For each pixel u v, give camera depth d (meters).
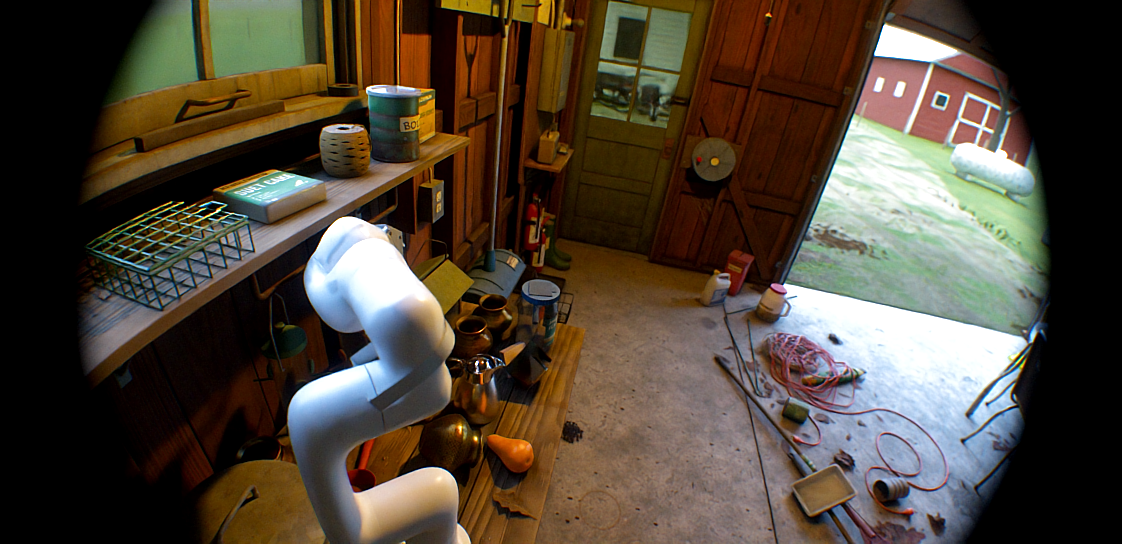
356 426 0.409
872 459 2.018
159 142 0.464
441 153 0.959
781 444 2.062
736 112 3.027
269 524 0.533
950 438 2.179
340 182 0.730
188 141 0.498
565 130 3.241
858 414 2.304
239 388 0.848
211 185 0.695
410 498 0.522
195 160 0.565
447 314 1.295
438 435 0.812
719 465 1.916
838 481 1.761
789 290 3.528
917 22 2.332
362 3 0.845
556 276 3.218
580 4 2.809
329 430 0.395
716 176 3.019
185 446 0.716
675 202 3.342
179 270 0.444
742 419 2.187
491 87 1.977
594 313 2.858
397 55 1.166
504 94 1.982
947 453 2.075
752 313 3.127
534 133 2.623
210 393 0.769
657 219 3.507
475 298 1.901
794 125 2.985
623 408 2.157
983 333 3.329
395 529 0.500
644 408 2.175
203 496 0.548
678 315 2.973
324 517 0.434
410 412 0.443
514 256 2.259
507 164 2.569
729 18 2.748
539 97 2.502
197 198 0.641
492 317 1.190
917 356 2.893
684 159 3.154
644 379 2.364
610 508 1.673
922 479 1.914
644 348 2.603
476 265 2.161
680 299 3.166
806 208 3.160
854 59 2.667
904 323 3.298
